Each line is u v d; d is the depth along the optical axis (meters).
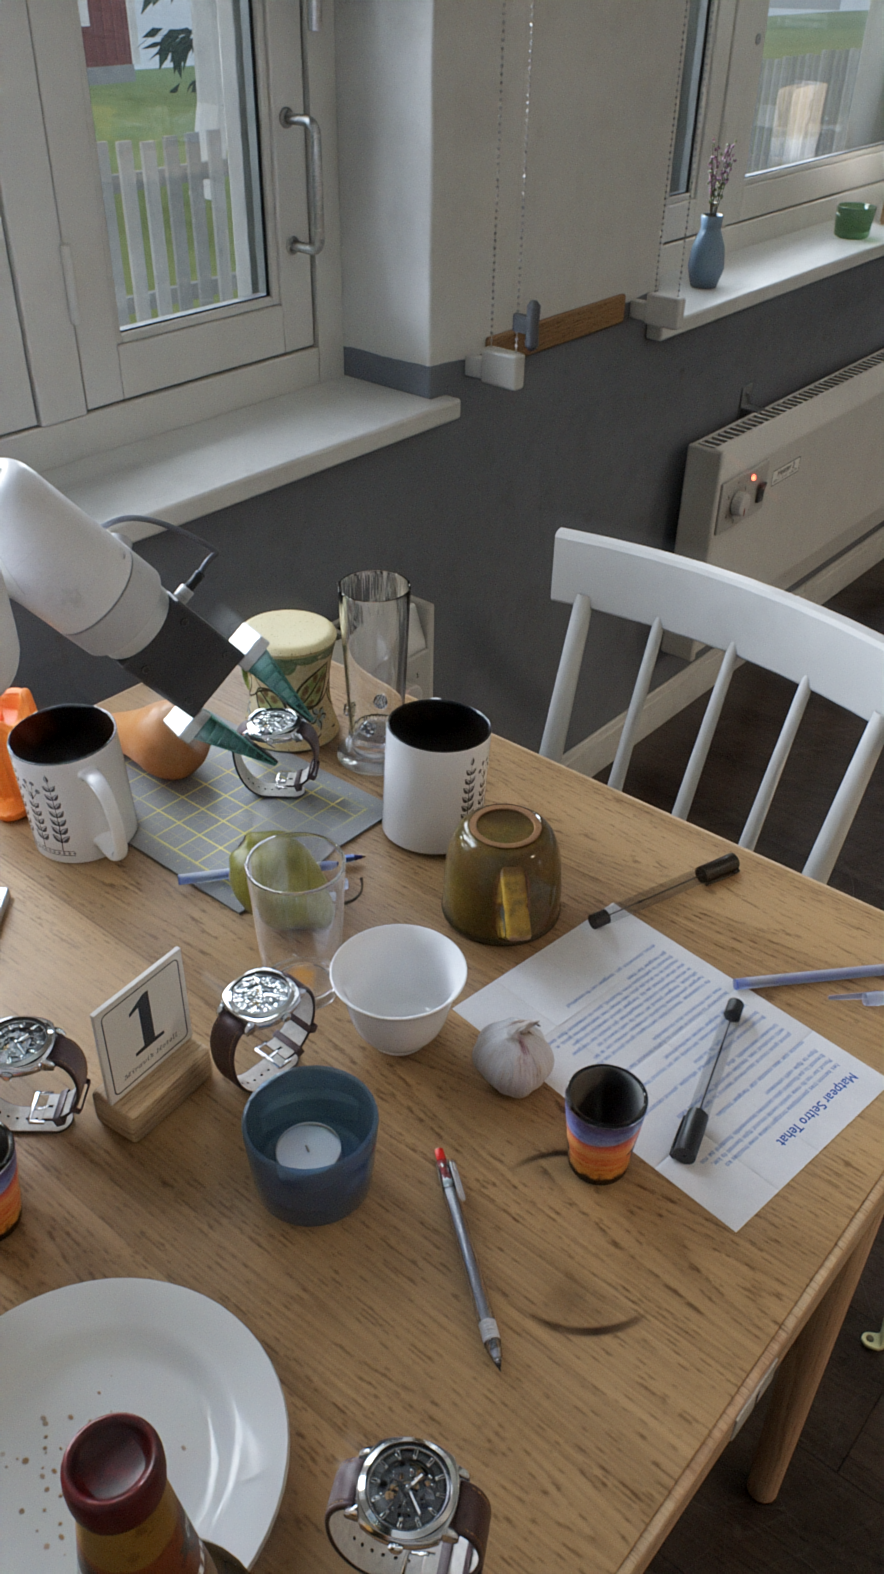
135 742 1.033
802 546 2.537
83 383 1.384
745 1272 0.688
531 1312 0.666
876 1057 0.820
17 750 0.953
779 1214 0.719
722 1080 0.801
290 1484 0.591
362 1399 0.626
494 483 1.791
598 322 1.820
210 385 1.517
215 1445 0.598
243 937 0.906
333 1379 0.634
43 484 0.789
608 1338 0.655
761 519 2.329
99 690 1.367
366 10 1.417
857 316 2.548
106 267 1.350
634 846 1.002
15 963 0.879
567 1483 0.594
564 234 1.694
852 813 1.118
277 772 1.075
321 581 1.582
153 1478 0.326
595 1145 0.705
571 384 1.845
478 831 0.886
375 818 1.023
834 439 2.454
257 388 1.577
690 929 0.921
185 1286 0.675
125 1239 0.698
